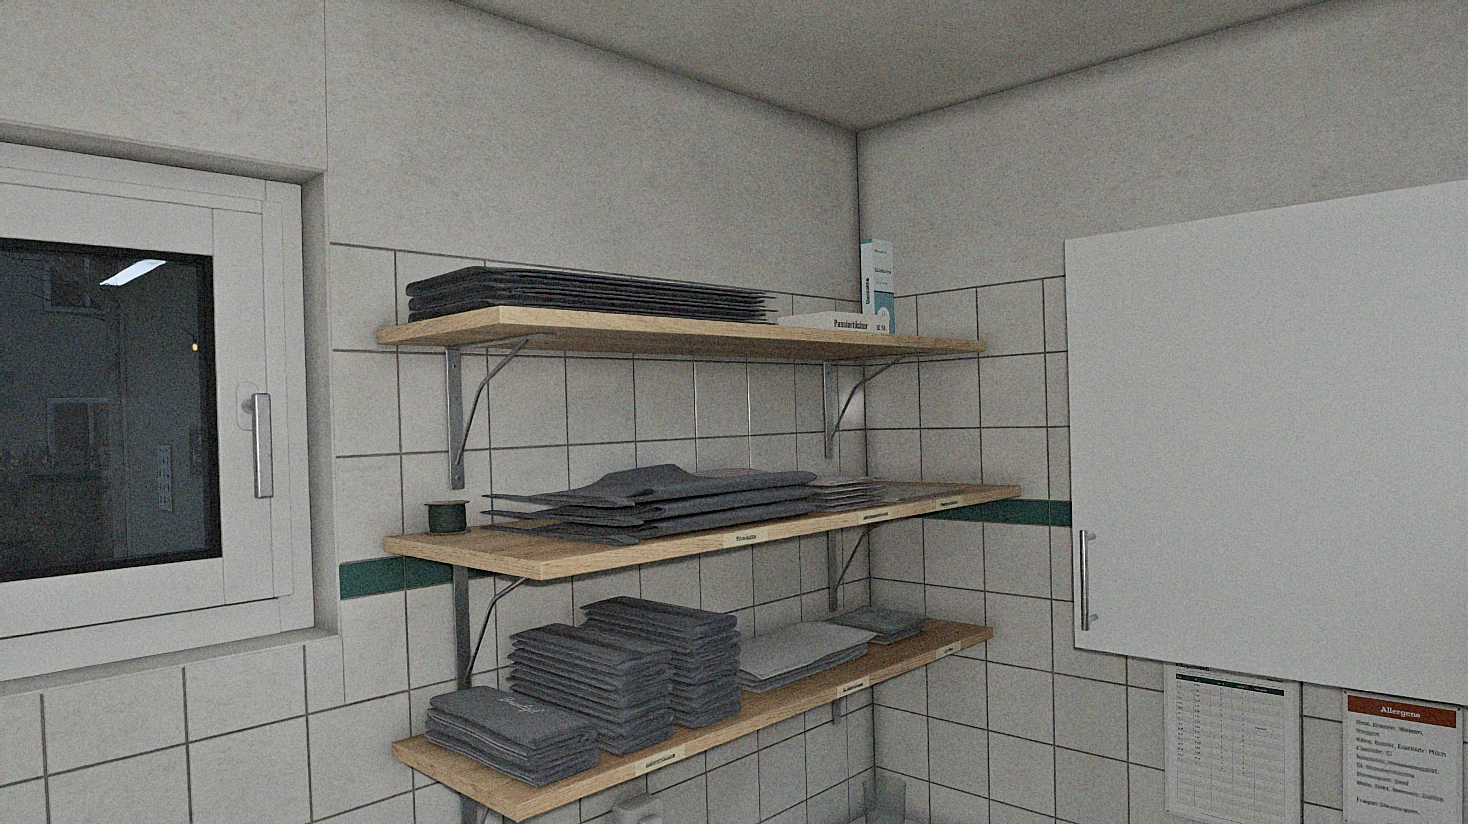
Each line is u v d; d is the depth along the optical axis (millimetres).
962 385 1997
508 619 1481
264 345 1287
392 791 1336
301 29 1261
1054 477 1857
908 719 2114
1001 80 1848
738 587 1863
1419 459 1155
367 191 1326
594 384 1613
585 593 1591
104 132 1091
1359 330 1198
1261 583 1288
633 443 1674
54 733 1043
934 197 2034
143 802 1107
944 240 2019
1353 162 1482
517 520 1496
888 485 1872
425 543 1245
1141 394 1399
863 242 1908
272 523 1290
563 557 1081
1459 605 1129
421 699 1371
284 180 1319
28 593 1085
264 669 1212
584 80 1609
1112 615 1438
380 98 1342
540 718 1231
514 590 1490
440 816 1389
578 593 1580
